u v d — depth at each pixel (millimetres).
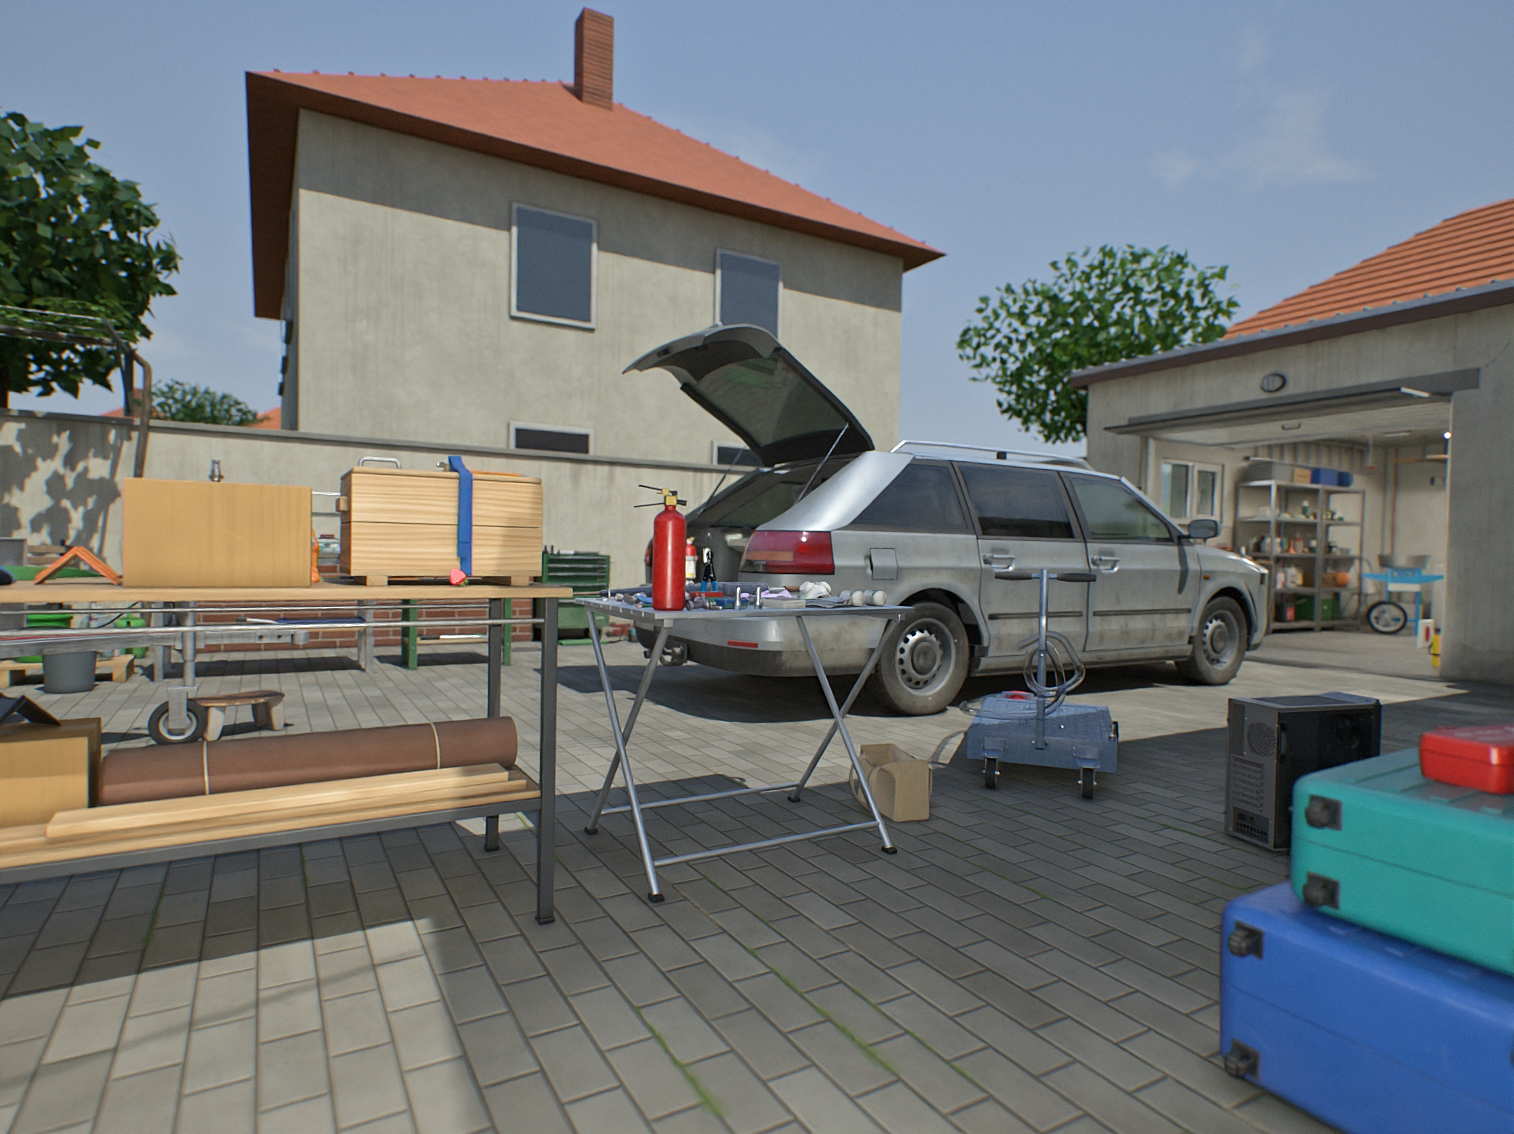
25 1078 1350
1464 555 6334
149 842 1561
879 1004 1608
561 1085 1349
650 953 1790
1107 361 15228
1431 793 1298
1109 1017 1582
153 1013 1536
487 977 1679
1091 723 3455
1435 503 11545
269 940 1820
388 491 1807
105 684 4961
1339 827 1322
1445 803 1246
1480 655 6249
